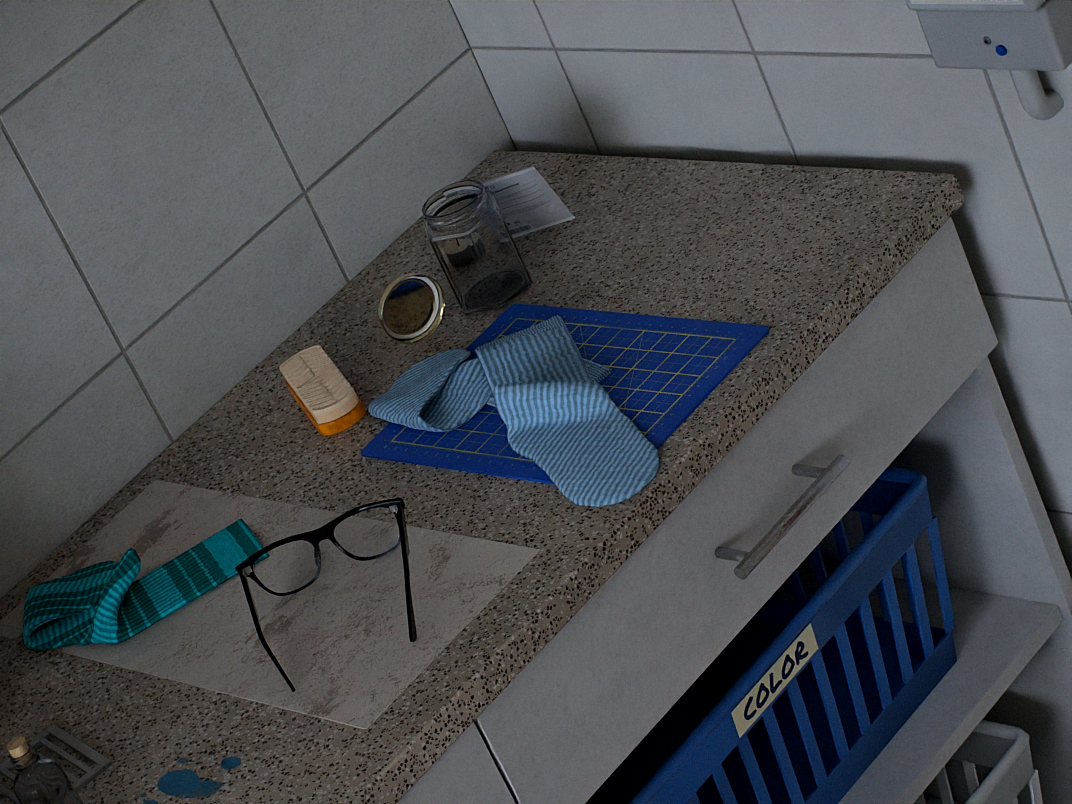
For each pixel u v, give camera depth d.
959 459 2.864
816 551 2.945
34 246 2.692
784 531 2.504
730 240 2.716
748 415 2.499
